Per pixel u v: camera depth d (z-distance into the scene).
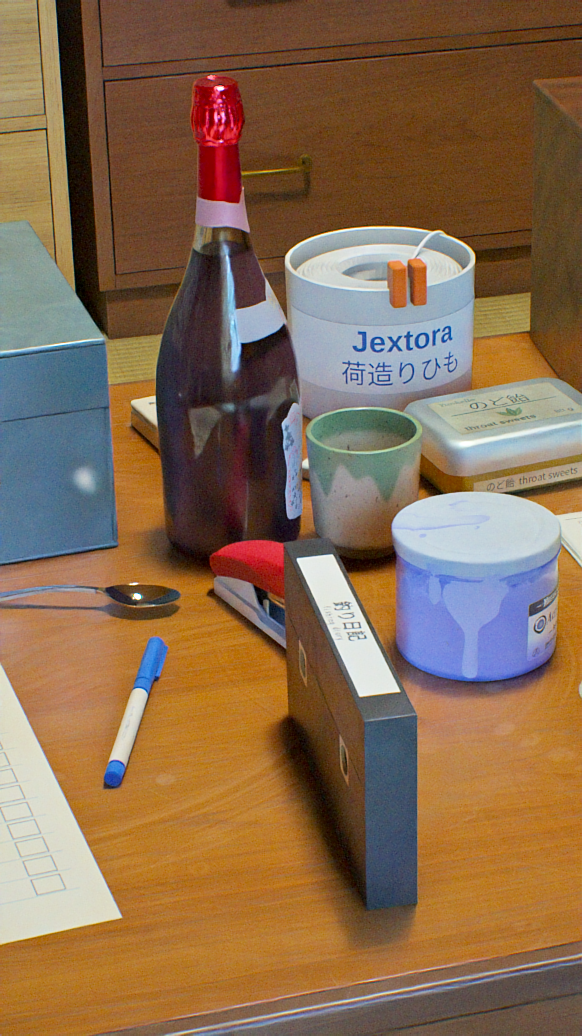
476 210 2.960
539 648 1.326
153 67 2.781
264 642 1.371
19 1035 1.047
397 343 1.610
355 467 1.422
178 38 2.772
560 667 1.335
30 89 2.752
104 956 1.098
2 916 1.128
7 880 1.156
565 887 1.139
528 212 2.978
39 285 1.515
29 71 2.743
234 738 1.274
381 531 1.444
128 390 1.725
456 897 1.134
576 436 1.536
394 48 2.844
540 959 1.089
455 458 1.512
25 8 2.710
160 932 1.114
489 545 1.304
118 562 1.470
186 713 1.299
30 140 2.778
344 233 1.707
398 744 1.088
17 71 2.739
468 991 1.078
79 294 3.086
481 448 1.512
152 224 2.862
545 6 2.867
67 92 2.937
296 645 1.242
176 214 2.864
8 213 2.810
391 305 1.597
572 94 1.668
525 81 2.902
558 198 1.677
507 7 2.855
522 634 1.313
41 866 1.166
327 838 1.183
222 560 1.409
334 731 1.158
